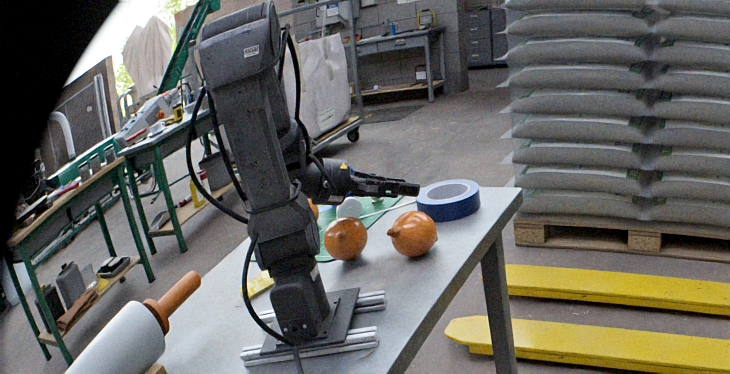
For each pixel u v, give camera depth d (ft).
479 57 21.856
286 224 1.867
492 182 10.808
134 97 20.431
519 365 6.455
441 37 16.648
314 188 2.389
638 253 8.400
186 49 14.970
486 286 3.787
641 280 7.326
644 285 7.233
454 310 7.310
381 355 2.196
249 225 1.792
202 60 1.197
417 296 2.527
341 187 2.457
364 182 2.516
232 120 1.383
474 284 7.798
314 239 1.983
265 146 1.542
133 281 8.653
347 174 2.458
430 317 2.460
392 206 3.363
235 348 2.244
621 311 7.274
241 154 1.512
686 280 7.340
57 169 28.386
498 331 4.025
